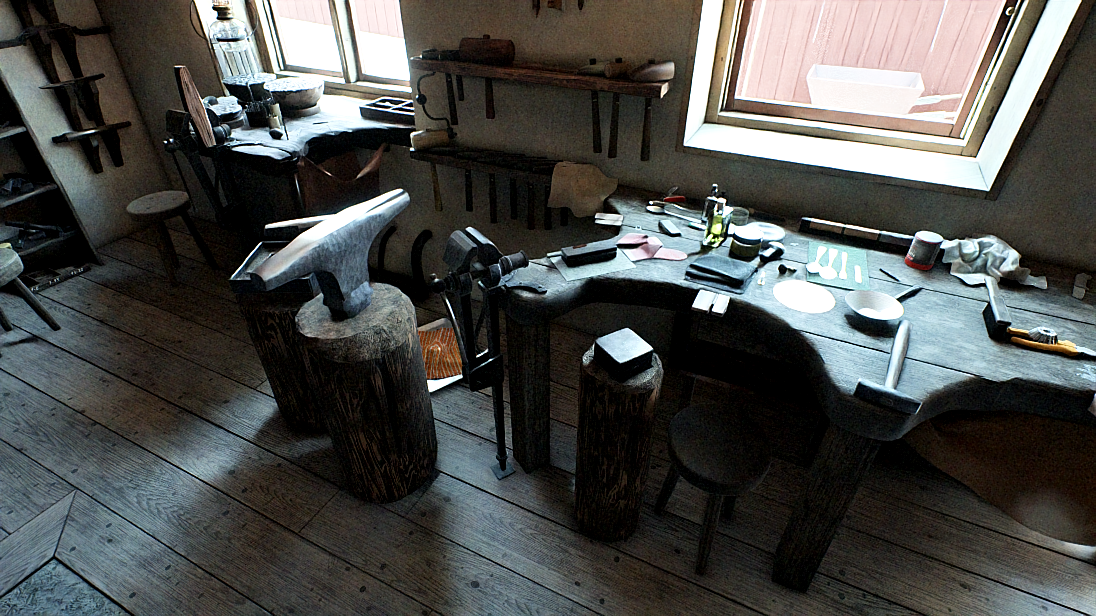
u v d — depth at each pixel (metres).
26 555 1.782
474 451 2.132
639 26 1.909
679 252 1.774
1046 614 1.629
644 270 1.692
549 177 2.215
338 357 1.552
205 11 2.844
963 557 1.775
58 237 3.062
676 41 1.881
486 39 2.085
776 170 1.951
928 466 2.074
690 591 1.686
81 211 3.342
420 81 2.428
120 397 2.376
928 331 1.438
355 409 1.657
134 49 3.195
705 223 1.956
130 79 3.358
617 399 1.443
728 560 1.767
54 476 2.035
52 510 1.918
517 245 2.661
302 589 1.690
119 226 3.550
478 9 2.138
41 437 2.191
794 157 1.931
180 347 2.655
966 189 1.716
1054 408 1.292
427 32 2.288
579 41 2.028
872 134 2.030
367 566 1.751
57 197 3.066
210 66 2.981
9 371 2.514
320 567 1.748
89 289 3.076
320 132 2.524
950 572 1.734
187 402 2.350
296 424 2.176
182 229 3.679
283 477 2.032
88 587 1.700
